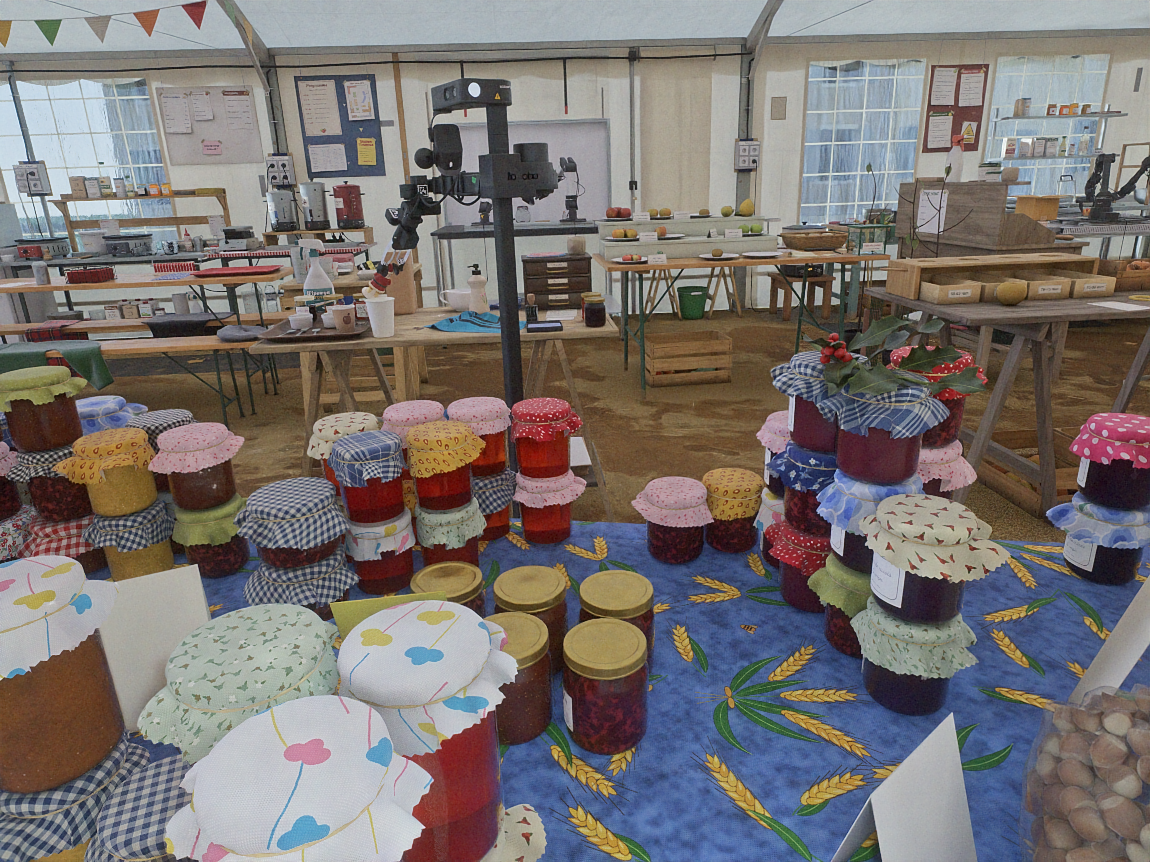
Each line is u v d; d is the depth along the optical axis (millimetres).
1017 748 555
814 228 5988
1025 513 2603
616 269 3819
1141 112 6579
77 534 837
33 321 5889
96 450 769
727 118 6309
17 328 4326
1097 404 3760
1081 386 4076
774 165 6477
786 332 5750
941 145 6499
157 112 5953
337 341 2157
